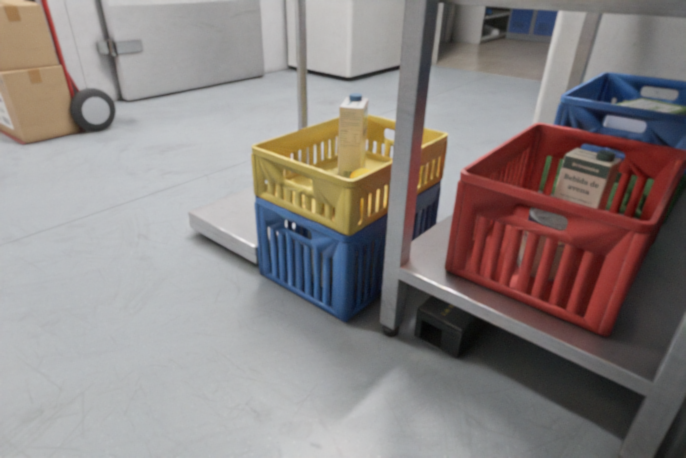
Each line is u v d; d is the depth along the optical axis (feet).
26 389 3.076
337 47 10.672
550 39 16.439
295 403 2.998
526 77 11.660
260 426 2.849
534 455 2.726
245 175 6.130
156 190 5.683
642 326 2.723
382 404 3.004
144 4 8.613
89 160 6.458
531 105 9.390
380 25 11.025
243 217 4.585
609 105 3.688
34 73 6.683
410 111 2.677
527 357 3.390
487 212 2.793
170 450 2.708
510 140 3.310
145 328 3.579
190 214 4.658
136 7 8.521
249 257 4.236
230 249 4.406
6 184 5.738
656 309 2.859
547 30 16.370
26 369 3.220
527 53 14.701
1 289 3.970
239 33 10.323
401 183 2.908
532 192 2.566
